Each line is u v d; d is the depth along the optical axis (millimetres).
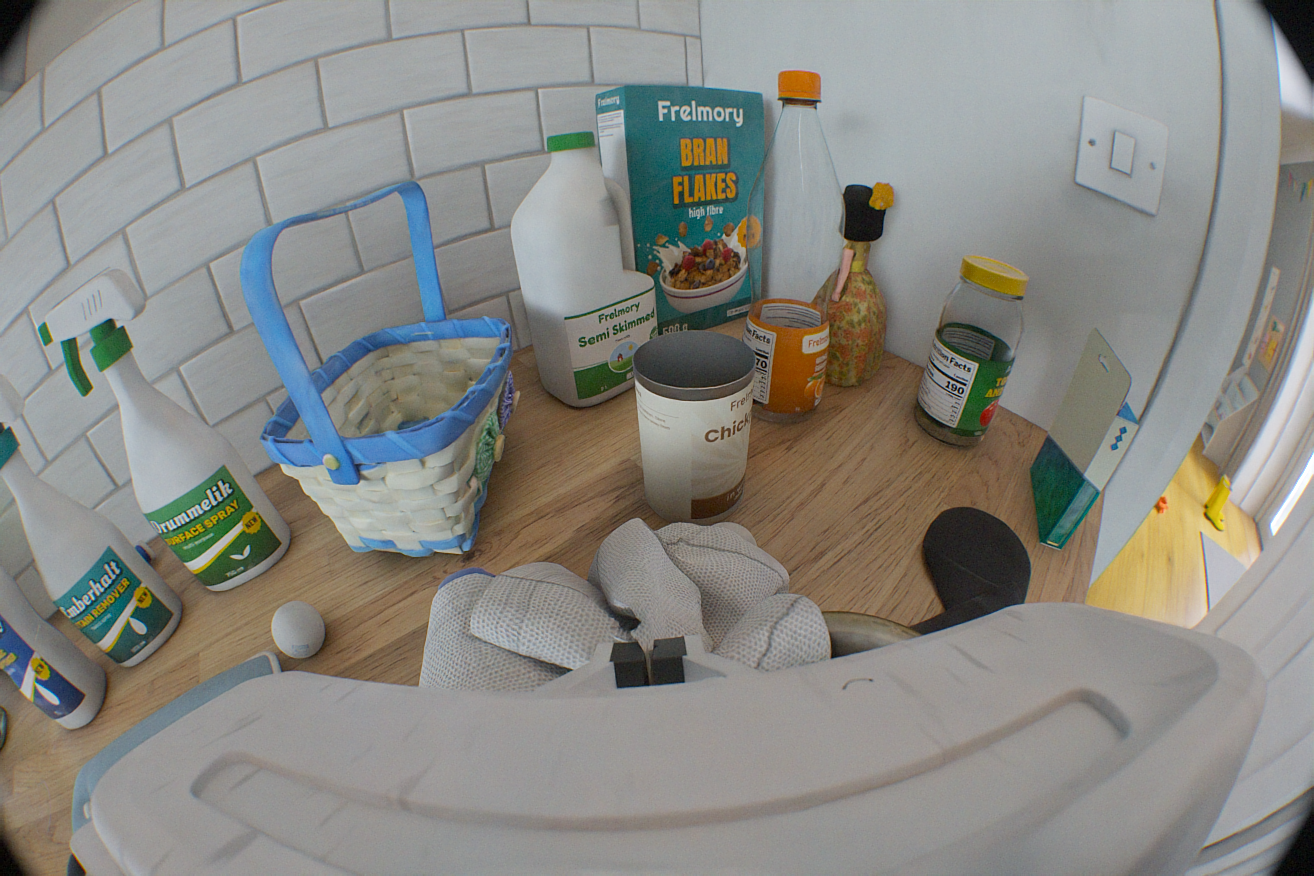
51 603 174
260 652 203
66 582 120
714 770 50
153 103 136
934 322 418
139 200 174
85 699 117
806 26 340
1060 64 172
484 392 244
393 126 314
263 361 336
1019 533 259
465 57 315
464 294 455
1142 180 164
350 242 347
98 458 222
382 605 256
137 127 136
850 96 358
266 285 132
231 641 219
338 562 284
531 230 322
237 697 59
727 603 205
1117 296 236
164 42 107
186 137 181
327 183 302
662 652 114
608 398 425
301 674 78
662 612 146
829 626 143
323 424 183
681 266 475
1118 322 244
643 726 64
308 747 50
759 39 391
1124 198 188
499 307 491
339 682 76
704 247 477
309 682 74
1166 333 203
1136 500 263
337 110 270
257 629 231
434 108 328
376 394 343
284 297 326
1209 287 142
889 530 280
